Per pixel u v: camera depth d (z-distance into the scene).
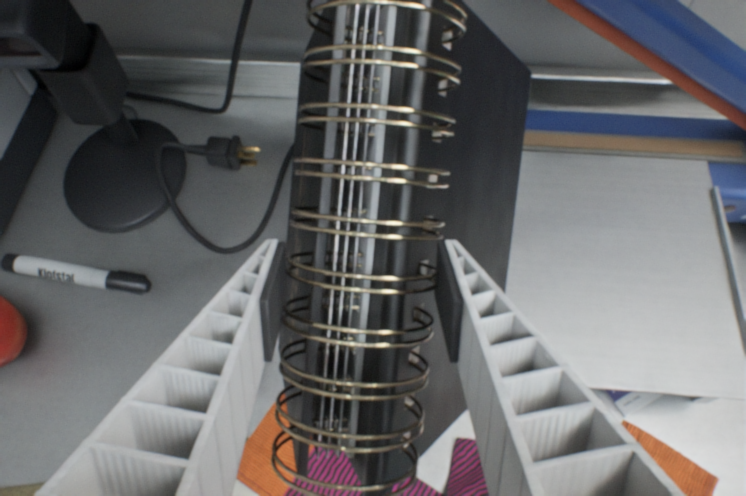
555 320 0.420
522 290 0.432
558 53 0.550
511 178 0.239
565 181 0.475
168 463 0.080
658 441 0.436
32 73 0.605
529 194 0.470
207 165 0.568
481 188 0.202
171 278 0.512
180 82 0.597
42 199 0.555
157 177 0.543
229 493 0.099
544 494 0.075
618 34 0.379
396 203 0.147
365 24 0.155
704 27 0.380
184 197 0.551
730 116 0.438
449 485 0.421
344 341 0.132
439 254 0.151
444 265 0.143
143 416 0.093
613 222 0.456
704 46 0.374
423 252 0.160
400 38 0.152
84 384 0.470
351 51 0.157
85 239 0.533
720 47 0.382
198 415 0.090
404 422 0.164
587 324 0.418
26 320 0.498
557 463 0.080
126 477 0.084
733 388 0.394
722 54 0.382
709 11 0.494
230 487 0.100
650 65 0.401
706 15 0.498
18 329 0.461
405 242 0.148
